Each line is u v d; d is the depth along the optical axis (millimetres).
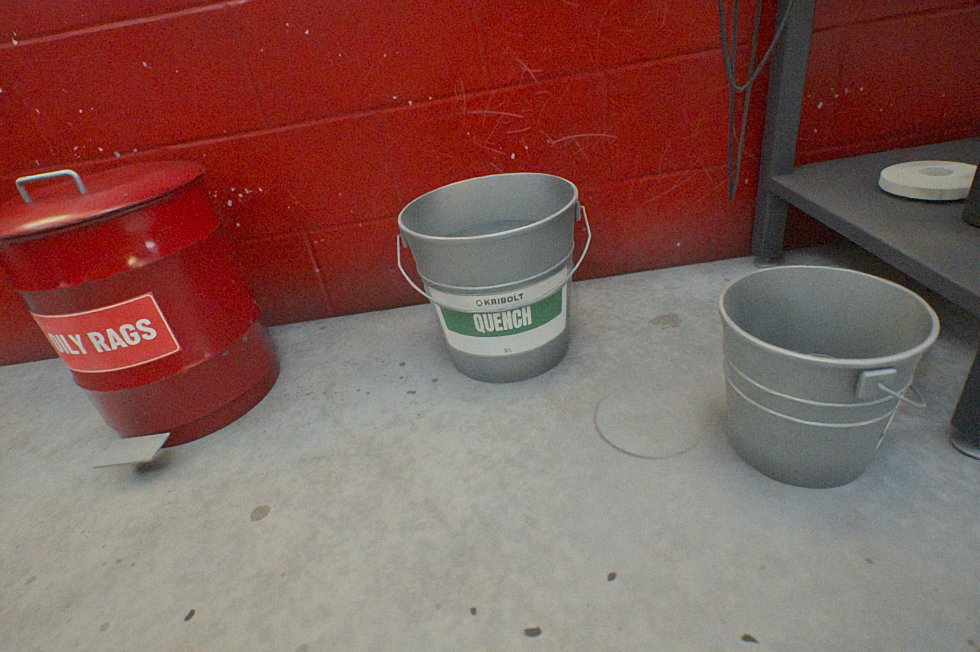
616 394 768
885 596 477
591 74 890
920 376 702
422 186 982
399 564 585
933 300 839
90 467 819
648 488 618
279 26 849
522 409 773
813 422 527
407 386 867
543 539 583
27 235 641
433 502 652
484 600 534
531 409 770
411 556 591
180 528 682
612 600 513
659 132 938
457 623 518
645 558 544
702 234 1036
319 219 1013
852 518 546
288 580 590
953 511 535
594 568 544
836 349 639
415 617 530
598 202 1001
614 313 957
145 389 768
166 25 847
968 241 631
